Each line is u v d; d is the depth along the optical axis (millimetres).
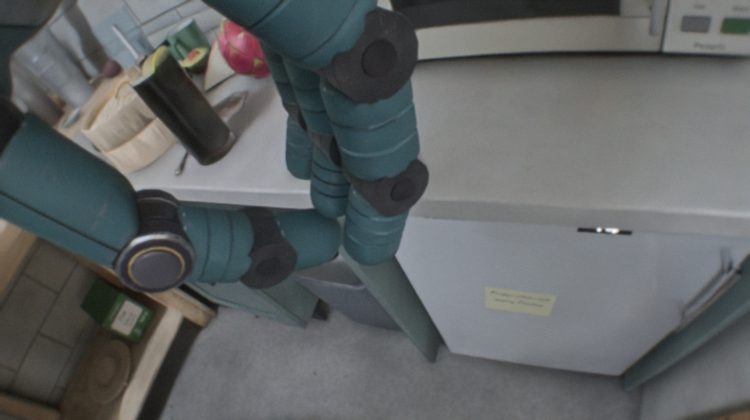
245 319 1414
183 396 1278
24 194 91
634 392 810
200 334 1441
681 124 268
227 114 555
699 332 453
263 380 1223
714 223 221
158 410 1270
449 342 951
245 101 559
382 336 1189
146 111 509
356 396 1089
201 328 1459
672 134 266
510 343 814
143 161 550
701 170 237
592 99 321
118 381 1197
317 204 183
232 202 457
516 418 894
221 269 158
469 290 620
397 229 154
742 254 317
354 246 157
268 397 1176
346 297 975
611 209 254
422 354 1106
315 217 191
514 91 364
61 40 1195
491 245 476
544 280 511
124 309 1269
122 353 1278
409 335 864
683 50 295
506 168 309
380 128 114
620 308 513
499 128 340
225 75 645
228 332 1401
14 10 70
